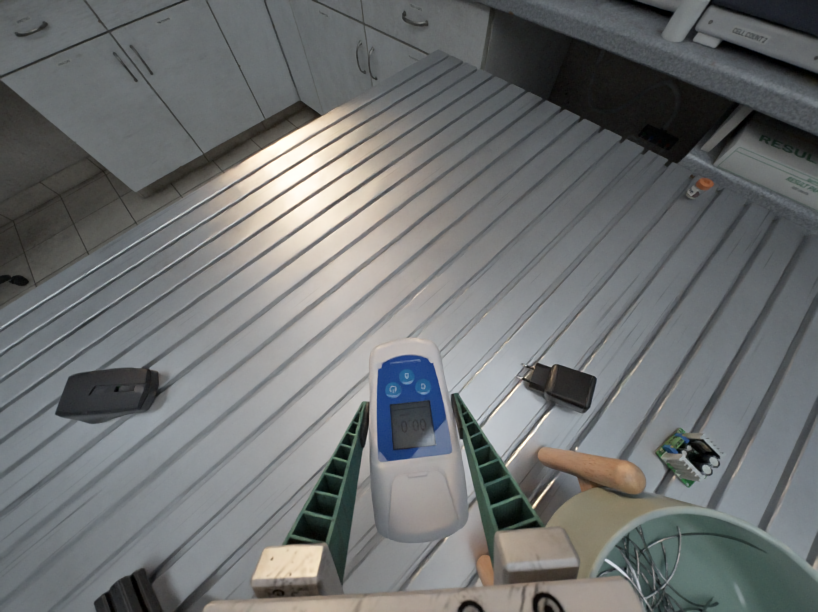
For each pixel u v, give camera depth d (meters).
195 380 0.388
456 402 0.177
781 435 0.327
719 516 0.164
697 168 0.598
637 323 0.393
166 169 1.577
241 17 1.372
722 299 0.415
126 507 0.328
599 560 0.158
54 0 0.987
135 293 0.452
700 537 0.208
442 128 0.591
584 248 0.449
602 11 0.569
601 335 0.401
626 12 0.564
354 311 0.421
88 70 1.151
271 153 0.579
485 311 0.424
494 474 0.131
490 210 0.489
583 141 0.553
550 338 0.402
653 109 1.026
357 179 0.535
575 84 1.156
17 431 0.377
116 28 1.136
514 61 0.906
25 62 1.030
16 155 1.514
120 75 1.223
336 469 0.144
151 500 0.330
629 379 0.363
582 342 0.386
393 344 0.194
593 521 0.185
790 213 0.535
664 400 0.351
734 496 0.305
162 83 1.334
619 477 0.195
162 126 1.441
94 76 1.173
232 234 0.494
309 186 0.534
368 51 1.103
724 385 0.358
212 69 1.428
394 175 0.535
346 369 0.385
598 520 0.182
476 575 0.296
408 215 0.493
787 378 0.353
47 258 1.528
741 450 0.328
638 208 0.477
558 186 0.506
